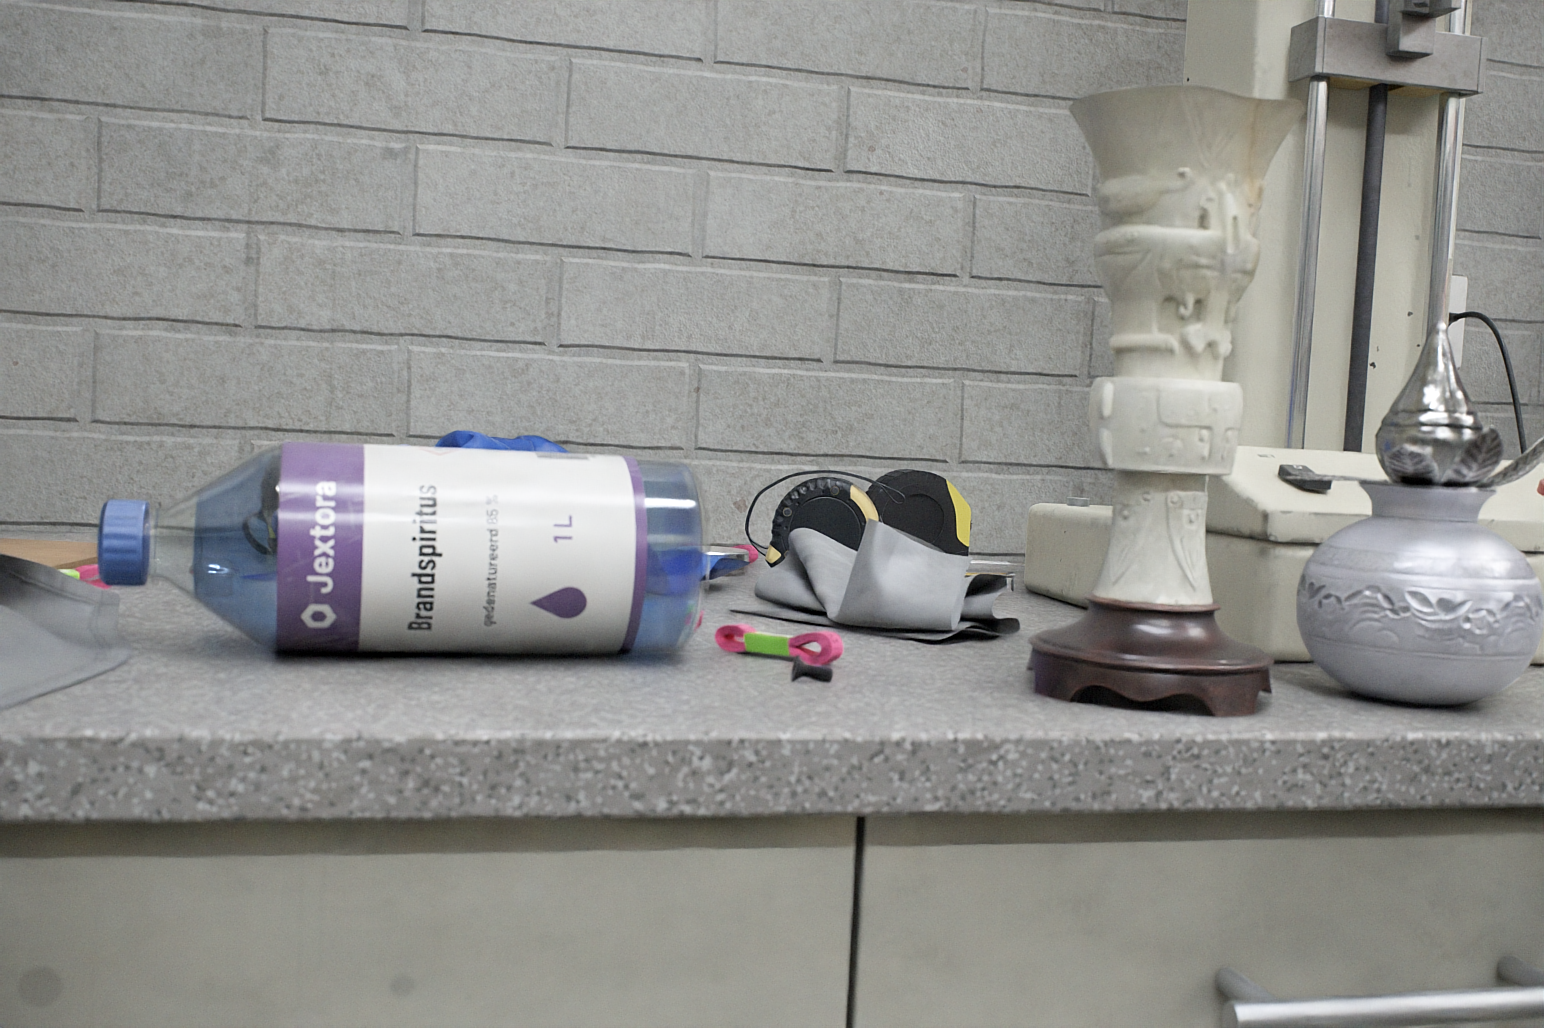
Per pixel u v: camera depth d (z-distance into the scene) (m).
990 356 1.252
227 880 0.501
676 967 0.539
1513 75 1.348
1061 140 1.253
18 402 1.083
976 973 0.567
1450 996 0.568
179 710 0.504
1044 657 0.625
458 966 0.521
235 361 1.116
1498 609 0.614
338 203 1.124
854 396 1.228
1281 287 0.934
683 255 1.187
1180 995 0.587
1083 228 1.263
